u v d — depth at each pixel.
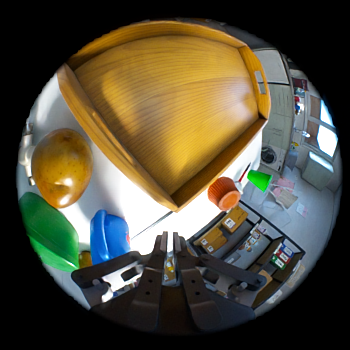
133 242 0.202
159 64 0.067
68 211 0.092
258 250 0.825
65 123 0.051
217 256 1.073
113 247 0.095
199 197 0.238
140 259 0.051
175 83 0.093
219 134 0.173
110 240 0.101
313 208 0.491
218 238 1.060
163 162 0.145
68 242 0.066
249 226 1.165
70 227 0.091
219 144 0.185
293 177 1.121
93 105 0.059
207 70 0.094
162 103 0.102
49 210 0.054
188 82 0.098
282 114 0.694
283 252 0.444
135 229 0.191
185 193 0.169
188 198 0.159
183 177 0.177
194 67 0.085
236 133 0.198
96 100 0.060
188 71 0.087
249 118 0.201
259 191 1.453
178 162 0.157
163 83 0.087
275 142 1.138
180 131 0.134
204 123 0.146
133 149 0.114
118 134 0.096
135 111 0.093
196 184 0.172
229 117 0.165
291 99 0.382
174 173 0.163
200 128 0.147
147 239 0.222
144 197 0.166
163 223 0.219
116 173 0.124
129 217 0.168
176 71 0.082
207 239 1.092
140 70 0.063
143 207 0.175
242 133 0.210
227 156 0.182
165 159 0.144
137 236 0.200
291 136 0.743
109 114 0.078
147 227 0.206
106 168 0.113
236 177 0.312
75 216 0.103
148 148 0.124
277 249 0.472
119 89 0.068
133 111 0.091
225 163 0.172
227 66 0.096
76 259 0.064
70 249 0.062
